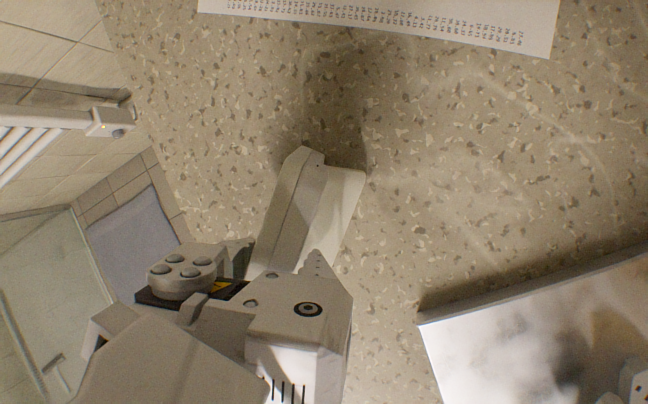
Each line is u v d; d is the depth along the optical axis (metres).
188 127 0.246
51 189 1.188
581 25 0.176
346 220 0.215
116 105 0.889
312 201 0.142
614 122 0.176
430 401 0.220
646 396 0.157
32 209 1.269
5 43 0.499
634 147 0.175
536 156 0.190
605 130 0.178
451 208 0.205
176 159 0.251
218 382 0.062
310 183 0.141
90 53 0.645
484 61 0.192
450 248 0.207
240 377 0.066
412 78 0.203
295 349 0.084
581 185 0.185
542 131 0.187
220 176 0.243
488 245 0.201
